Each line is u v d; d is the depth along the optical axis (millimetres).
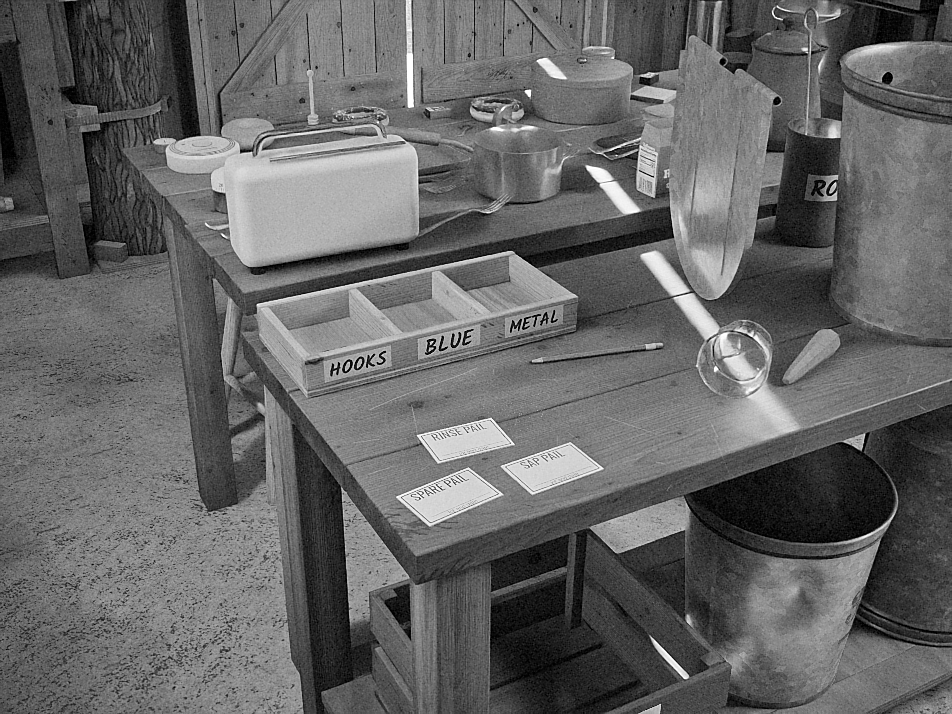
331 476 1530
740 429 1265
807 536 1781
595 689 1680
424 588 1153
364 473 1185
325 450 1248
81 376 2828
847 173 1438
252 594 2108
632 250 1711
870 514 1659
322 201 1530
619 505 1174
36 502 2358
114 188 3349
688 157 1611
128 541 2245
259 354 1415
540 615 1773
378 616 1575
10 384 2791
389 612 1553
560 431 1260
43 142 3148
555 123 2180
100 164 3330
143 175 1916
